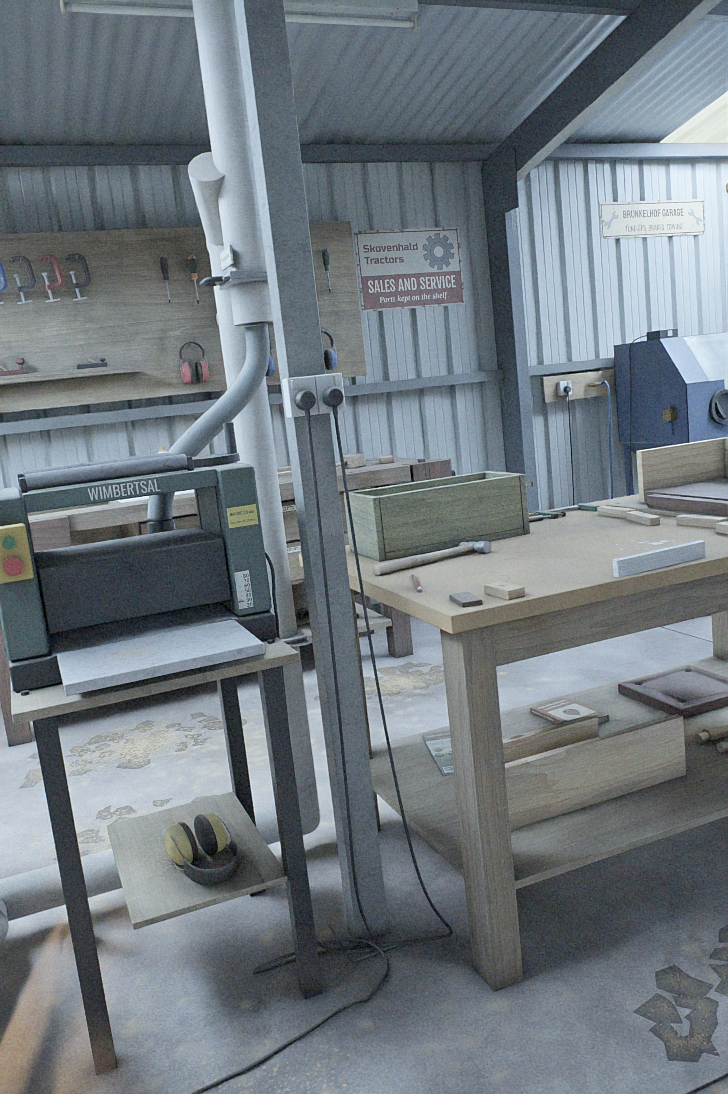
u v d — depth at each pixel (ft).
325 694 6.210
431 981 6.033
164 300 13.323
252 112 5.611
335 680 5.994
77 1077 5.509
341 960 6.364
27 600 5.337
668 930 6.294
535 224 15.881
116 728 11.679
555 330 16.288
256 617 5.863
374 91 12.934
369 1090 5.150
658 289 17.034
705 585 6.137
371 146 14.346
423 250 15.128
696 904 6.557
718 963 5.896
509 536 7.612
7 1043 5.886
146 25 10.478
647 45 11.308
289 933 6.756
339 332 14.405
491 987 5.884
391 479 12.752
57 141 12.669
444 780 7.441
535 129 13.753
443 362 15.520
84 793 9.735
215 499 5.883
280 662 5.533
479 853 5.714
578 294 16.382
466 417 15.821
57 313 12.789
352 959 6.337
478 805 5.638
